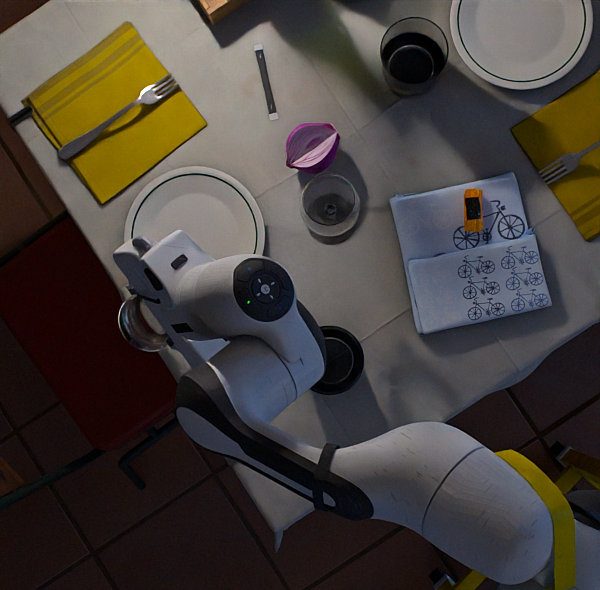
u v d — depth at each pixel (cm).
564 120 158.8
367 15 161.4
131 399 189.2
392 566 230.7
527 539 105.8
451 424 231.7
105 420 189.2
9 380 237.2
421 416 157.6
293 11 162.0
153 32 162.9
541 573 109.0
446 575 221.6
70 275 191.0
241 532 232.7
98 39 163.3
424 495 110.0
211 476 233.9
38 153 162.8
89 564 233.9
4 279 191.6
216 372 120.8
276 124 161.1
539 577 109.2
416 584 230.2
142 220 160.1
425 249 158.0
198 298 123.4
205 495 233.5
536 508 107.3
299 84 161.3
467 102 159.8
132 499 234.3
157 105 162.0
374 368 158.3
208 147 161.5
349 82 160.9
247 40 162.1
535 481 110.6
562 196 157.9
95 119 162.4
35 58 163.6
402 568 230.6
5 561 235.0
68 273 191.1
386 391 158.0
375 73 160.8
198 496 233.6
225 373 120.6
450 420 231.8
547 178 157.7
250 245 159.0
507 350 157.4
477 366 157.6
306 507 157.7
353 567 231.1
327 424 158.2
